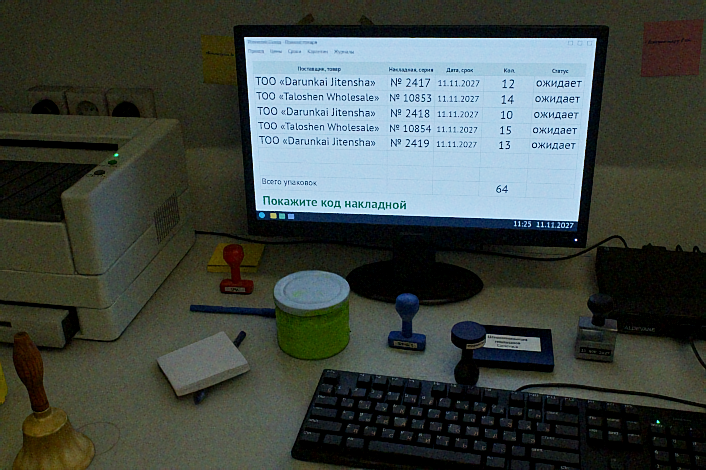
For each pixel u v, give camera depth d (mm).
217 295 1121
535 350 953
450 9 1112
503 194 1010
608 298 923
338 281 993
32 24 1246
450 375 937
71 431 811
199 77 1231
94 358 989
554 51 933
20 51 1271
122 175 1007
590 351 946
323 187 1042
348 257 1214
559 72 942
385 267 1153
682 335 966
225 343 975
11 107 1321
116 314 1014
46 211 957
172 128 1153
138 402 907
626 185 1177
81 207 931
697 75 1087
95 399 915
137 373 958
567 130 967
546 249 1249
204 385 908
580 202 999
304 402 899
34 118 1204
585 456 786
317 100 997
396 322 1045
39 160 1162
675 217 1184
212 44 1202
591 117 956
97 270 970
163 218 1138
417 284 1105
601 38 919
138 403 906
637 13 1067
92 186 950
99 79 1266
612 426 808
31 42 1260
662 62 1088
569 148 975
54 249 967
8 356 998
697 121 1115
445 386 874
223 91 1234
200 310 1079
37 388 775
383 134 1002
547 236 1022
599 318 929
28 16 1241
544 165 988
